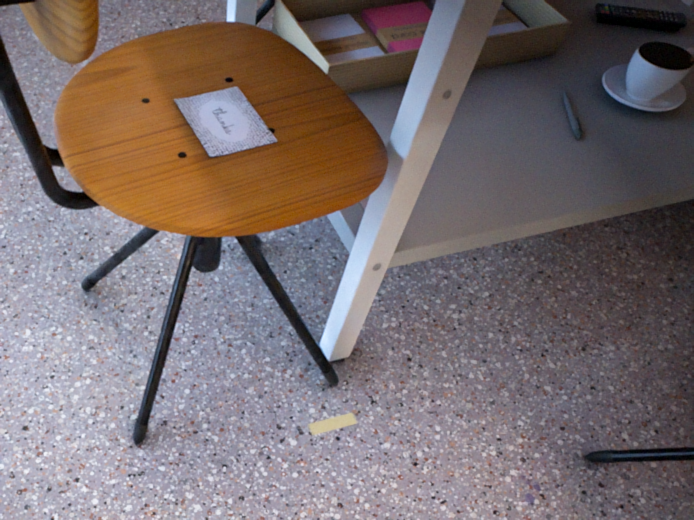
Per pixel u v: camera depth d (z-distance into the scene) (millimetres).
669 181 889
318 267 1156
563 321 1095
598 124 956
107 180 624
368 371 1035
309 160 642
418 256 834
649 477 939
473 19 530
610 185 883
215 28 771
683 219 1233
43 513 900
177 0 1653
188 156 645
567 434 976
